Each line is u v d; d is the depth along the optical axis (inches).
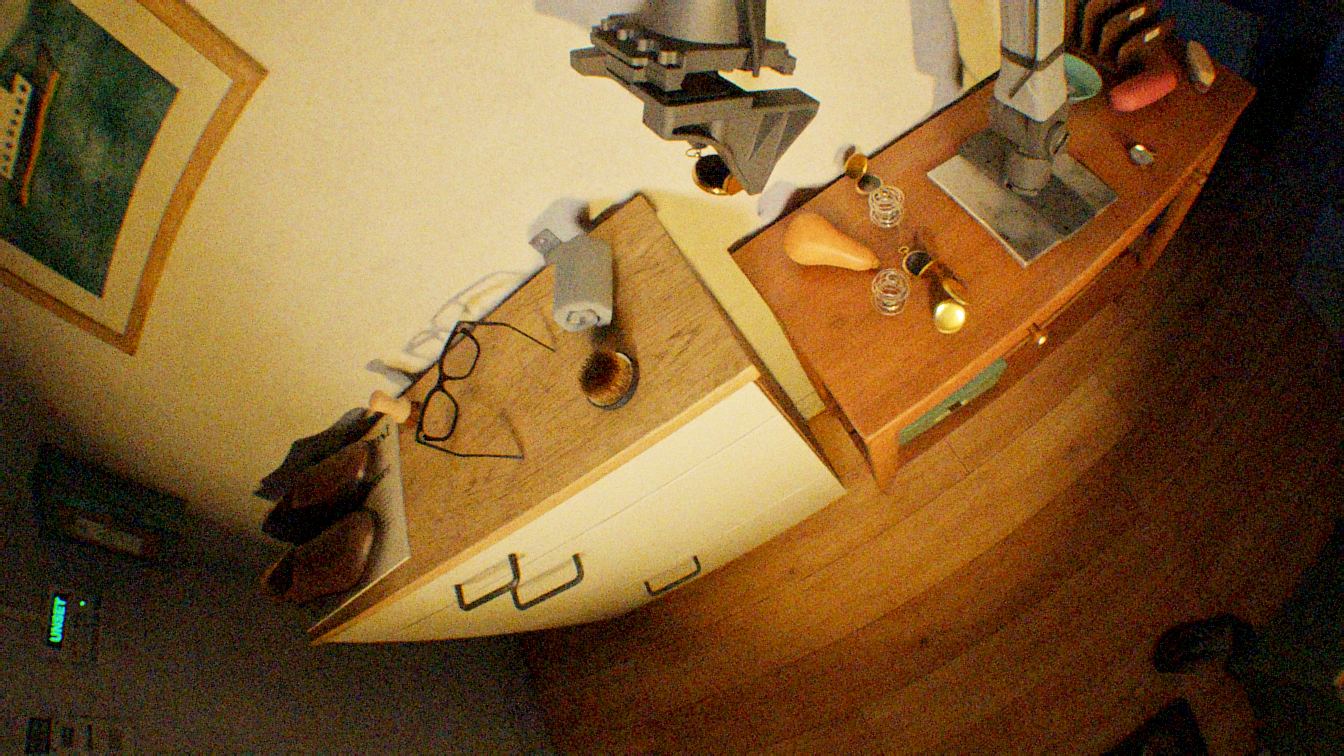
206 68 7.40
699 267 25.53
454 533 15.99
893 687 35.20
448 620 23.42
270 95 9.66
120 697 10.10
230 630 23.65
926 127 22.15
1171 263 35.71
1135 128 15.77
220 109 8.44
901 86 20.49
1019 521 36.39
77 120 4.77
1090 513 32.94
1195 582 23.66
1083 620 29.12
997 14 18.11
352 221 14.67
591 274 15.51
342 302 16.96
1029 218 17.11
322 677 29.31
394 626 20.89
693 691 43.35
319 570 16.37
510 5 11.67
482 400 18.27
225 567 26.70
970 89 22.23
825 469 29.26
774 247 23.45
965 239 18.69
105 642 11.44
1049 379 39.98
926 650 35.46
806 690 38.68
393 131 13.06
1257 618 17.13
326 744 24.51
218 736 15.91
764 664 41.72
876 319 19.31
